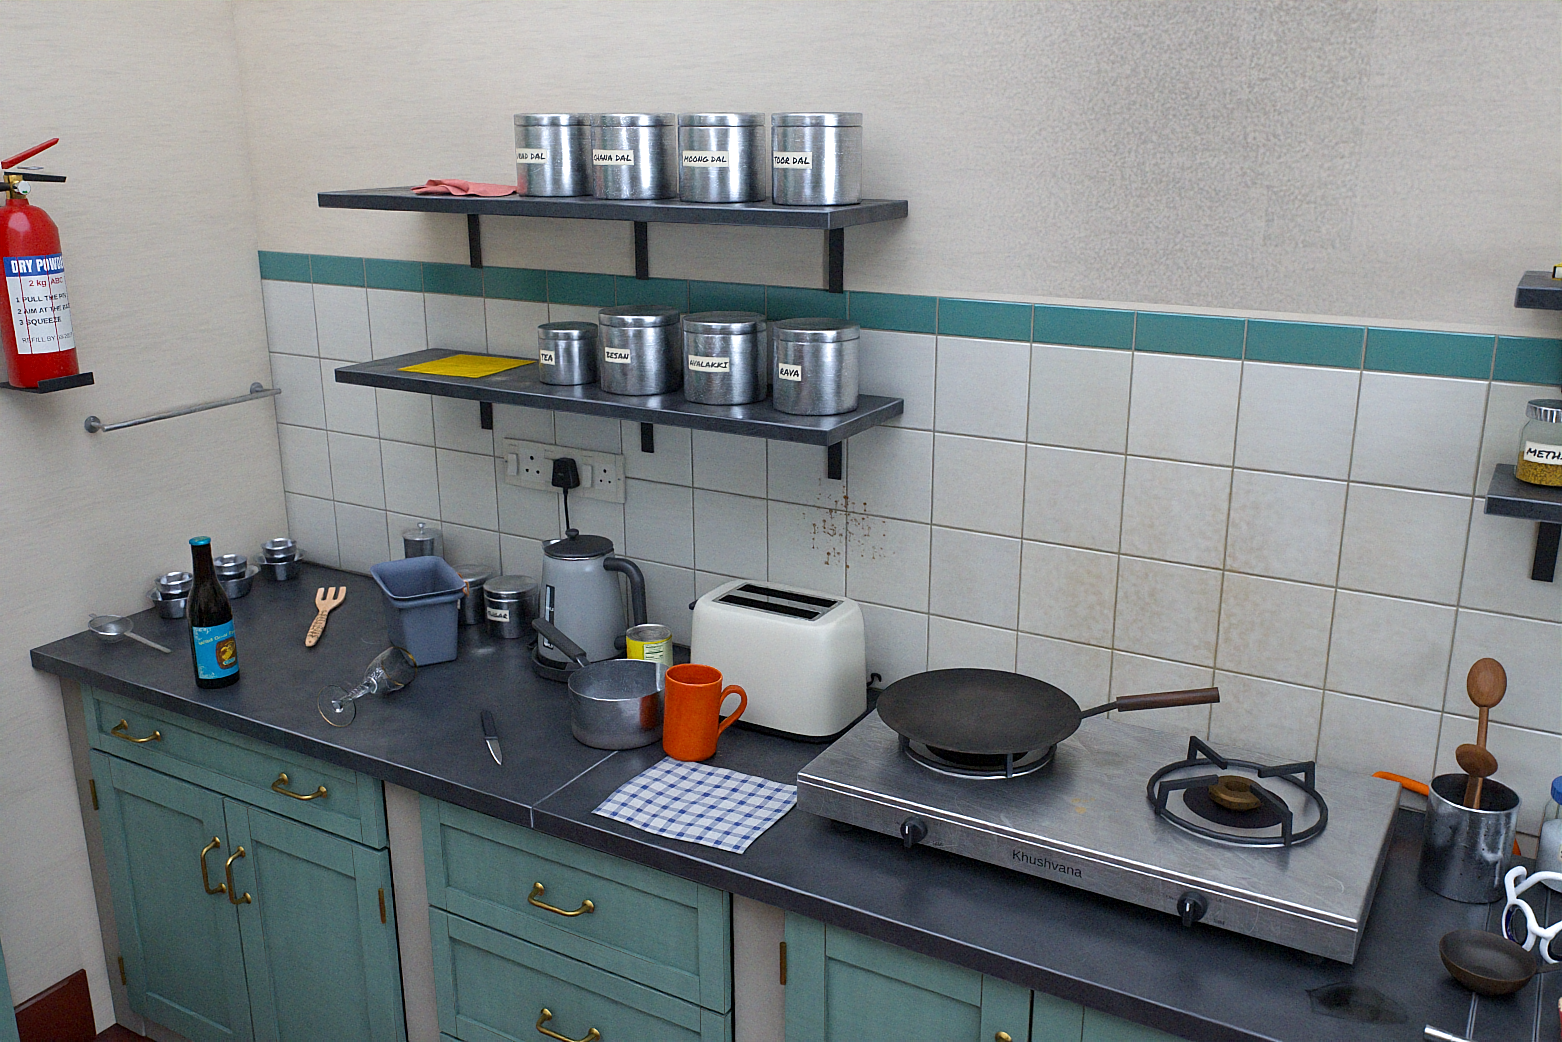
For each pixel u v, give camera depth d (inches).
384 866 85.52
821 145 75.01
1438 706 72.51
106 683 93.94
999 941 63.14
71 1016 104.54
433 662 94.69
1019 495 81.70
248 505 112.73
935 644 87.16
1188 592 77.89
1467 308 67.33
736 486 91.94
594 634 91.64
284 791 86.28
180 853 96.83
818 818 74.13
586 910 76.41
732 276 88.22
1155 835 65.65
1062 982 60.91
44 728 99.84
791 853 70.67
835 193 75.91
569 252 94.38
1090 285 76.55
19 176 89.22
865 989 68.36
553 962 79.36
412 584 99.61
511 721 86.06
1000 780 71.08
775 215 74.19
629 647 88.98
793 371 78.90
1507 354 66.81
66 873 103.01
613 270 92.87
